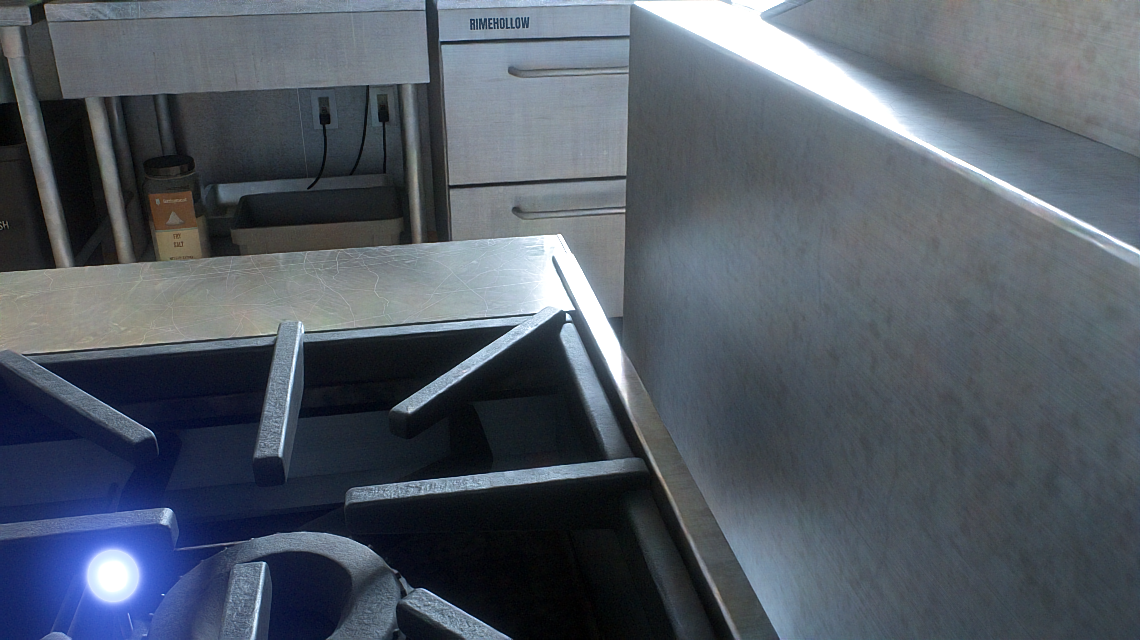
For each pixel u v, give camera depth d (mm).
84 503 573
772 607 406
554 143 2145
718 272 442
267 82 2031
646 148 548
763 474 405
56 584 544
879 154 287
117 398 473
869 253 298
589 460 421
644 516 350
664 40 496
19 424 468
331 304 528
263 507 571
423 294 540
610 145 2172
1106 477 202
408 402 410
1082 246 204
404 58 2065
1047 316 217
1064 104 280
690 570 337
